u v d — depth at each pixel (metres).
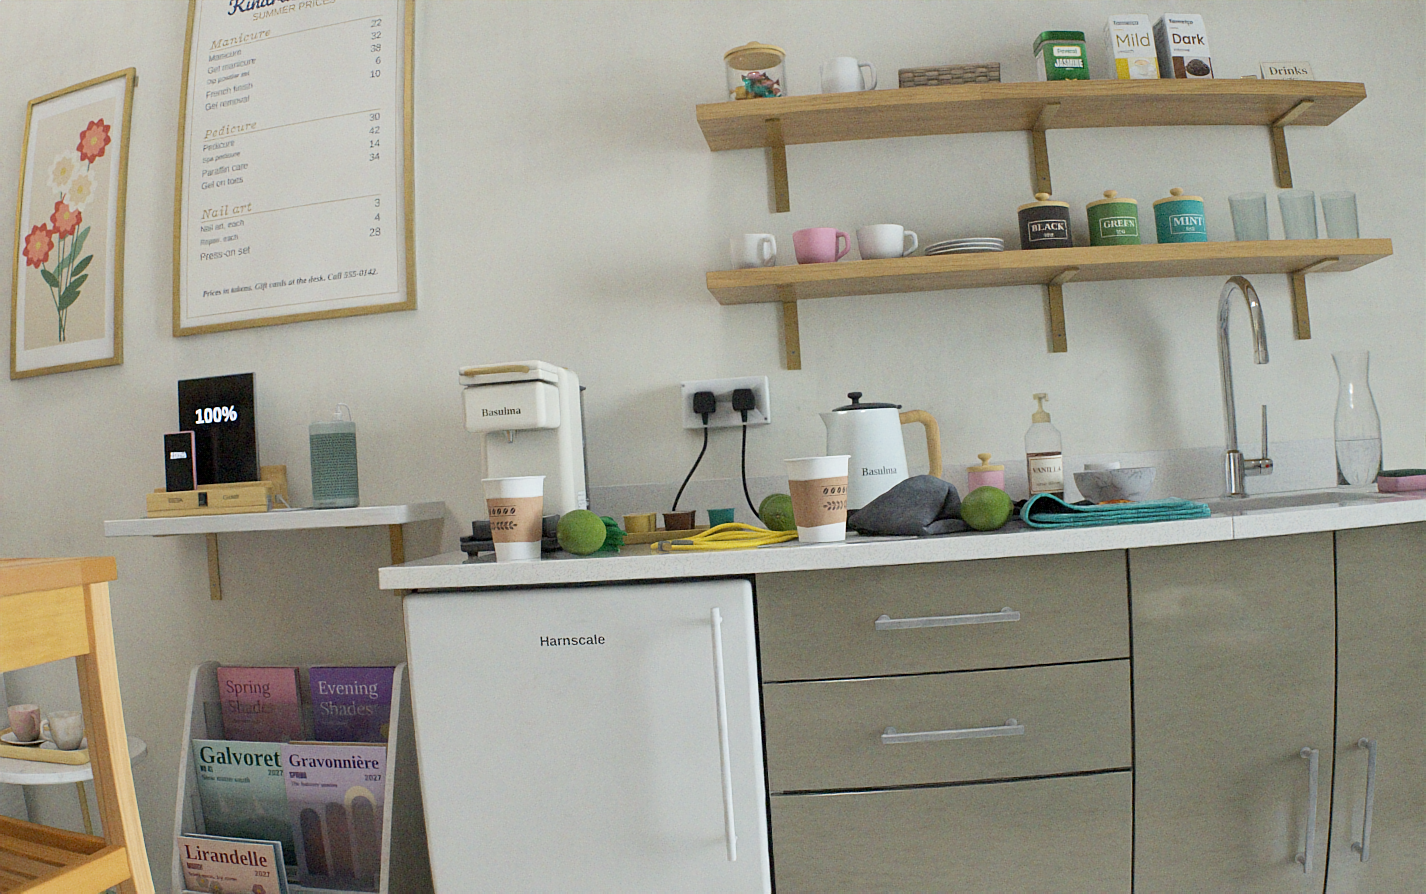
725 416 1.984
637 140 2.051
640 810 1.525
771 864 1.542
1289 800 1.446
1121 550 1.479
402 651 2.077
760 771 1.514
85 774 1.758
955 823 1.491
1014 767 1.487
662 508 2.023
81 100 2.163
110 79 2.153
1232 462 1.867
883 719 1.505
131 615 2.137
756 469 2.021
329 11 2.104
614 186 2.054
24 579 1.176
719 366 2.030
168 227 2.143
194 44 2.135
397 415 2.085
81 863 1.211
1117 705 1.476
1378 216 1.918
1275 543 1.457
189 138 2.129
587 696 1.535
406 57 2.080
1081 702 1.480
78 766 1.779
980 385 1.987
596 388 2.050
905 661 1.504
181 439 2.009
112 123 2.151
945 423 1.991
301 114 2.104
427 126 2.091
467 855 1.548
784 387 2.019
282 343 2.111
